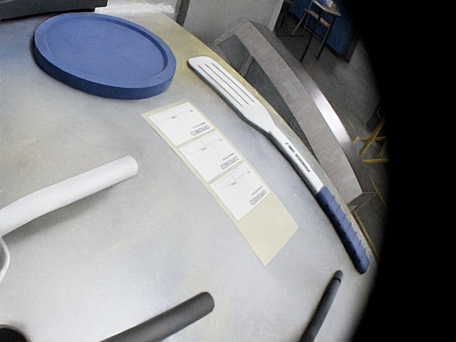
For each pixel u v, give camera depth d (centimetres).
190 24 136.4
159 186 31.4
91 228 28.8
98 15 49.0
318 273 24.2
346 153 68.5
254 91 42.4
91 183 25.4
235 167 32.9
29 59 43.7
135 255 27.1
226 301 24.0
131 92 38.1
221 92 40.1
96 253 27.3
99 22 48.4
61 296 25.2
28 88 39.9
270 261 25.8
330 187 31.2
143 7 56.7
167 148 34.4
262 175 32.4
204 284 25.0
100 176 25.8
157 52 43.8
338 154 70.6
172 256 26.8
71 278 26.1
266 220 28.6
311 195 30.5
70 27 46.9
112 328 23.4
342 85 225.6
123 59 42.0
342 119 185.6
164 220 29.1
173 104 38.9
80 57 41.8
